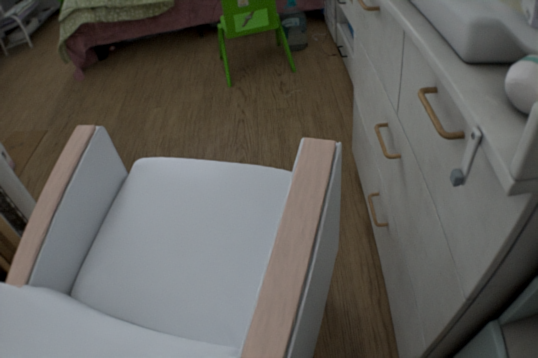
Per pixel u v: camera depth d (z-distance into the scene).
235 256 0.745
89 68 2.517
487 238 0.432
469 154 0.377
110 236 0.821
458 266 0.535
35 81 2.596
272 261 0.583
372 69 0.963
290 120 1.774
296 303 0.540
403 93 0.734
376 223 1.018
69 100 2.247
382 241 1.099
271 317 0.534
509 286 0.484
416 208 0.743
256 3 1.753
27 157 1.898
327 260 0.758
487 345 0.537
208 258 0.743
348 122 1.716
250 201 0.834
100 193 0.878
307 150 0.693
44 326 0.465
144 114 1.977
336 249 0.940
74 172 0.787
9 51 3.383
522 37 0.429
